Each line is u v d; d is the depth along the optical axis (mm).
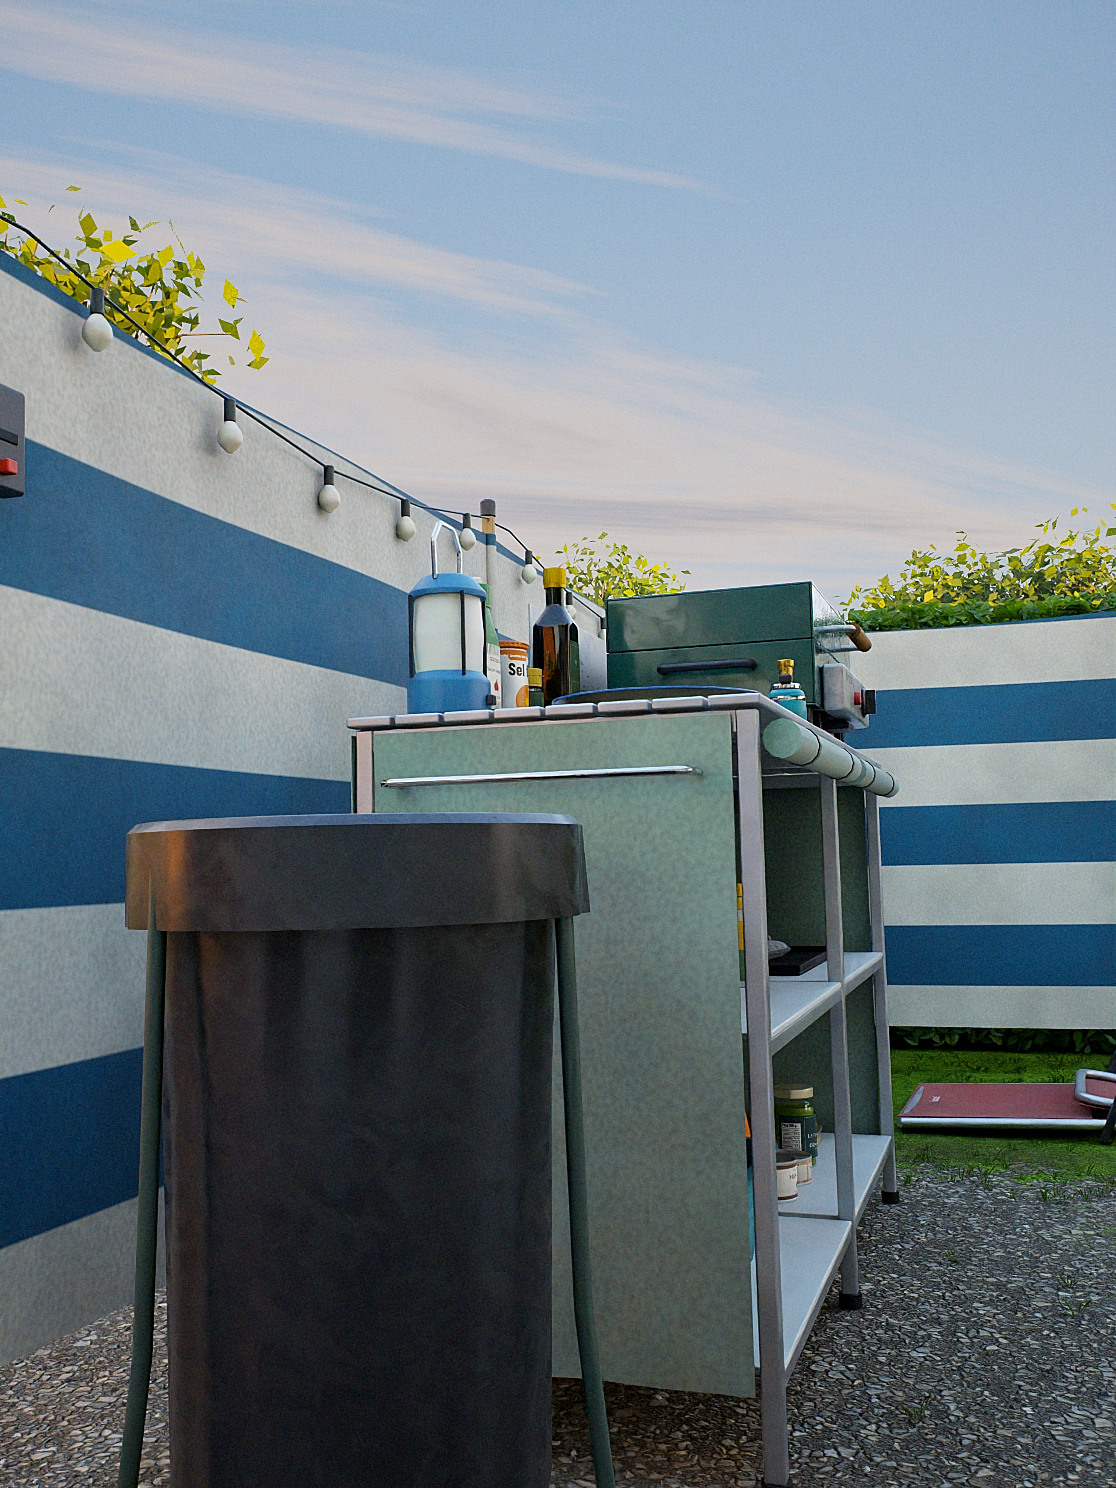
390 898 924
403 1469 930
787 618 2094
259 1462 933
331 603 2125
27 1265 1433
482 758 1504
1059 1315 1886
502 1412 979
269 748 1957
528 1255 1015
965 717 3926
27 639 1479
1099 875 3805
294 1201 938
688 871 1423
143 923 988
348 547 2180
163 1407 1638
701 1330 1384
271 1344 935
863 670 4000
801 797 2621
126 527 1663
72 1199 1499
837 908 1968
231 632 1877
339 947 941
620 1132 1427
